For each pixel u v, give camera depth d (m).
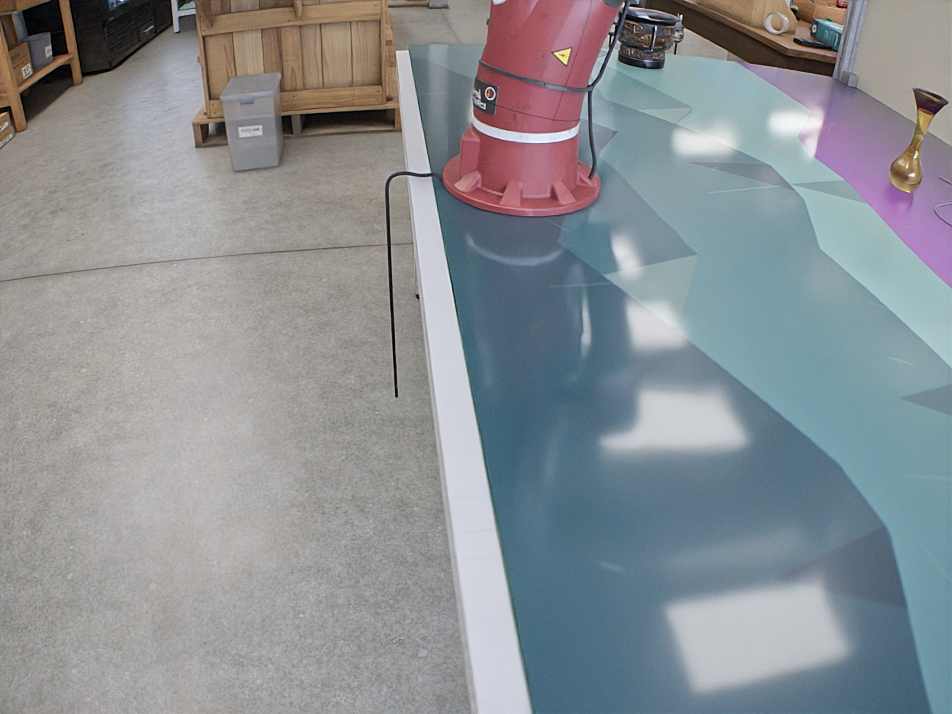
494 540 0.429
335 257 2.086
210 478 1.365
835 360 0.586
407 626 1.124
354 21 2.660
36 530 1.202
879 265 0.744
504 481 0.466
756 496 0.457
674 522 0.439
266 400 1.564
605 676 0.350
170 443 1.436
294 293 1.922
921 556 0.406
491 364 0.565
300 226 2.245
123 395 1.551
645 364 0.572
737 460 0.485
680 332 0.611
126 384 1.584
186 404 1.539
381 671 1.051
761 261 0.726
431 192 0.829
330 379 1.633
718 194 0.865
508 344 0.587
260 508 1.312
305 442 1.464
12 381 1.566
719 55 4.897
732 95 1.294
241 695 0.990
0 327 1.756
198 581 1.162
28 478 1.311
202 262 2.052
